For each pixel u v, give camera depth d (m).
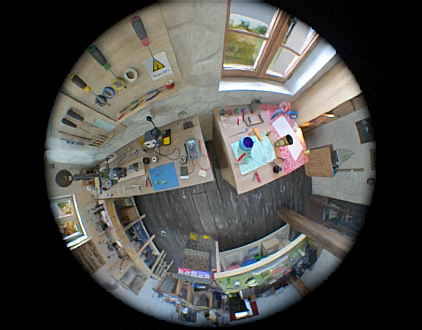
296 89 0.387
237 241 1.224
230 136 0.556
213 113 0.638
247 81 0.460
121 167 0.574
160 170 0.594
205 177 0.588
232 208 1.313
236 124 0.574
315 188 1.176
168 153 0.609
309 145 1.288
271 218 1.263
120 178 0.572
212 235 1.254
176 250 1.198
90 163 0.486
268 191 1.330
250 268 0.490
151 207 1.318
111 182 0.514
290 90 0.454
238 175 0.537
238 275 0.453
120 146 0.617
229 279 0.418
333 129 0.553
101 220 0.495
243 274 0.448
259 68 0.351
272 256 0.527
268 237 0.947
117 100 0.211
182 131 0.625
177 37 0.093
